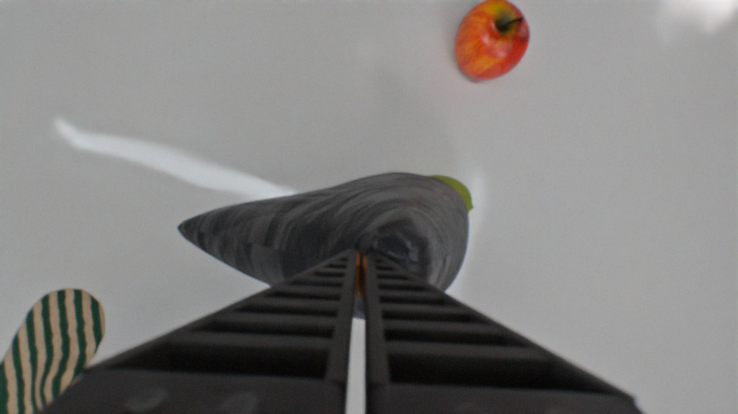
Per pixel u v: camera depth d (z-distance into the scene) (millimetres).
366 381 56
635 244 367
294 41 329
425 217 150
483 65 306
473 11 298
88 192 301
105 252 301
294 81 327
